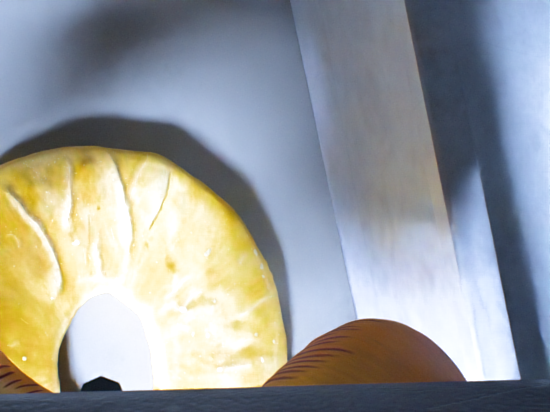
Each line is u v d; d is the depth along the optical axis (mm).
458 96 214
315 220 251
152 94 232
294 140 250
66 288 214
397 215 232
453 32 270
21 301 209
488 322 215
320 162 253
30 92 218
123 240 220
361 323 135
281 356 239
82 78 224
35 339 210
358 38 230
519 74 280
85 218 215
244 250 234
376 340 131
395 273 237
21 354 208
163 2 234
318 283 251
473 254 214
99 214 217
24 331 209
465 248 213
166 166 225
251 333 234
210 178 238
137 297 222
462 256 213
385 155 231
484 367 214
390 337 133
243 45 244
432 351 136
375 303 244
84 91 224
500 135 276
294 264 248
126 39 230
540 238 281
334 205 250
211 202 230
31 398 56
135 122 230
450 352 228
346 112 238
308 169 251
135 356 227
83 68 224
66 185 214
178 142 235
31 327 210
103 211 218
